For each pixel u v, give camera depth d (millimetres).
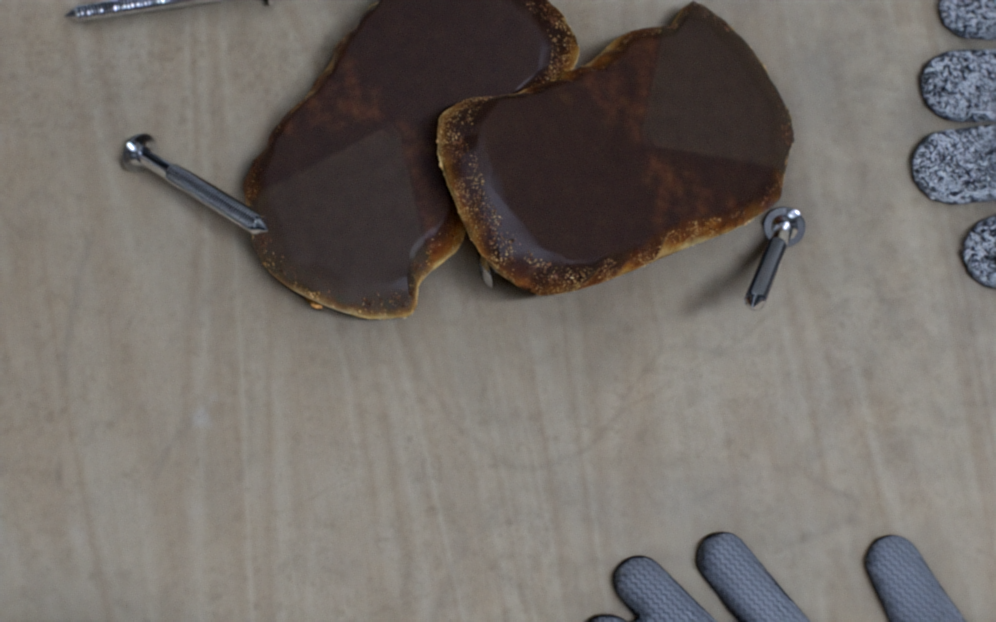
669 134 827
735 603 806
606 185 808
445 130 798
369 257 825
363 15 851
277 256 832
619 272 813
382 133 835
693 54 842
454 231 829
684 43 842
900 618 801
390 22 844
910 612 800
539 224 792
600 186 807
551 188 799
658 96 830
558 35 838
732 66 848
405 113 835
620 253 802
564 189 801
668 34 841
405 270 822
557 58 836
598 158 811
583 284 804
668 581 807
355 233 828
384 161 832
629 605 809
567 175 803
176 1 880
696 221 822
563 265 793
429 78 837
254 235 837
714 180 828
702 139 832
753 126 843
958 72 860
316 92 843
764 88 852
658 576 807
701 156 829
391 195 829
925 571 808
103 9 881
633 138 820
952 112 866
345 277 825
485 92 833
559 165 803
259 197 838
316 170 835
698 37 846
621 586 809
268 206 835
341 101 840
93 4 882
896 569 807
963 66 860
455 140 796
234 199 822
